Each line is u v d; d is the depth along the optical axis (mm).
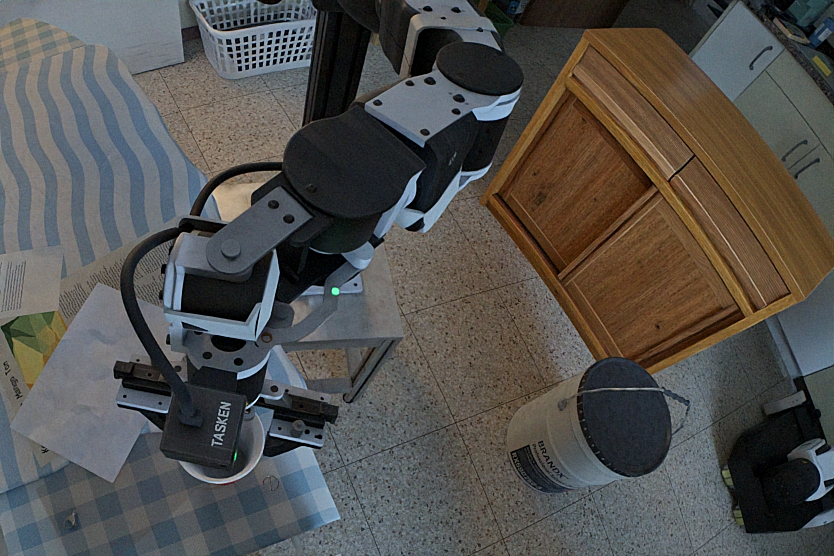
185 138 1620
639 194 1012
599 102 929
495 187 1468
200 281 231
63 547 504
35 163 589
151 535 507
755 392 1487
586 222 1242
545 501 1404
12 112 610
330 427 1435
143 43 1545
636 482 1416
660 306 1128
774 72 934
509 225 1516
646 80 776
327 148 214
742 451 1323
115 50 1536
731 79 1127
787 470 1121
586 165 1117
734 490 1415
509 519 1394
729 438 1449
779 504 1173
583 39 832
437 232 1558
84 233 567
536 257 1484
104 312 546
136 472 518
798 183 1087
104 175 583
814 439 1159
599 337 1417
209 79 1683
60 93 615
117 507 512
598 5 1678
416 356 1476
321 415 358
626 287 1213
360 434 1433
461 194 1591
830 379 1263
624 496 1408
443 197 264
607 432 1032
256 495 515
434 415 1445
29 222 571
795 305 1324
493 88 215
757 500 1251
